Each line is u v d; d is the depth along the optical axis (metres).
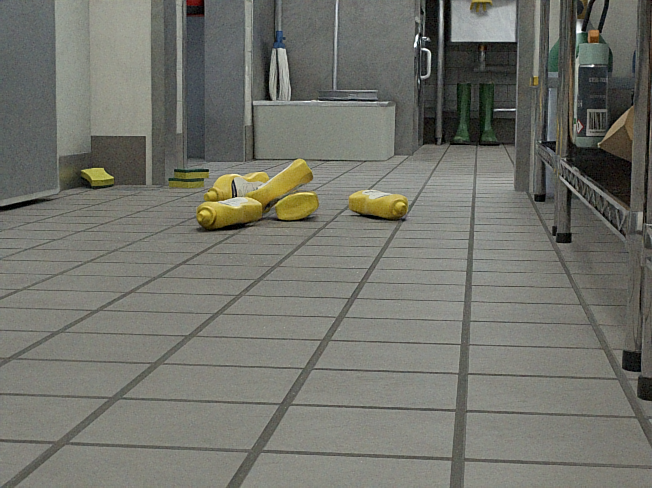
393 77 6.097
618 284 1.926
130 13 3.907
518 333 1.517
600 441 1.042
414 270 2.060
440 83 7.409
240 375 1.275
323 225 2.774
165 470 0.950
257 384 1.236
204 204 2.646
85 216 2.925
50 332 1.503
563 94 2.438
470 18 7.397
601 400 1.184
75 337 1.466
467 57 8.036
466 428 1.079
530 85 3.699
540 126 3.430
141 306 1.685
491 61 8.022
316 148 5.567
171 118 4.009
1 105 2.965
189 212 3.045
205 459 0.980
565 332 1.526
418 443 1.031
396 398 1.184
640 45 1.278
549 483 0.927
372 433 1.060
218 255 2.230
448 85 8.069
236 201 2.712
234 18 5.322
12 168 3.044
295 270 2.047
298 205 2.844
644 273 1.182
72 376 1.263
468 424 1.092
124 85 3.933
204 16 5.451
